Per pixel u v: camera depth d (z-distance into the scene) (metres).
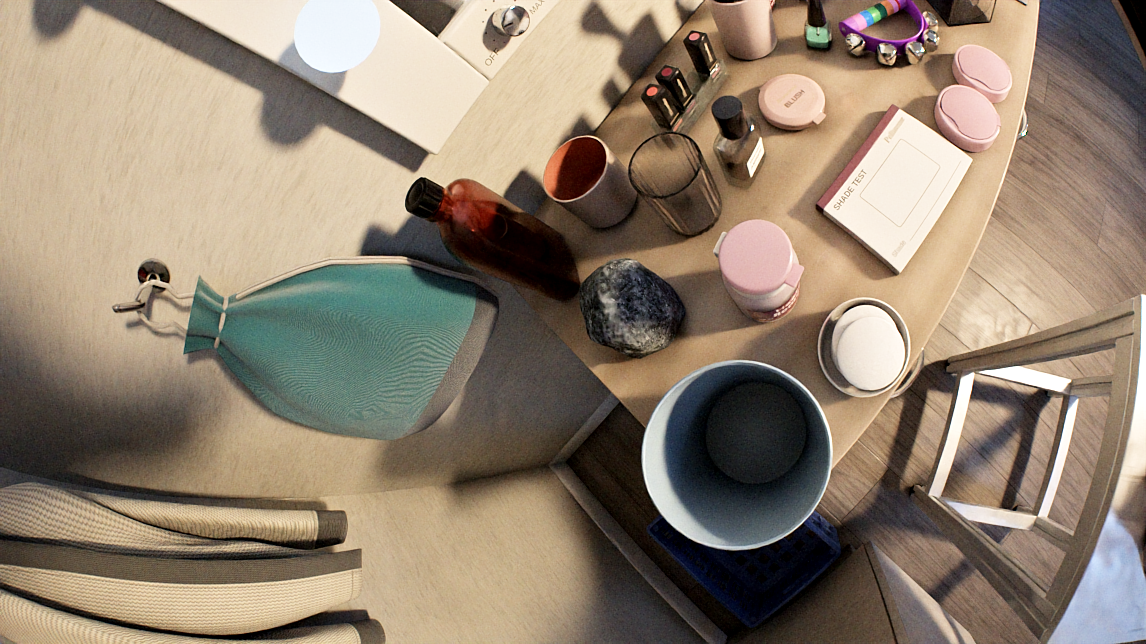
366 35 0.189
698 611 0.850
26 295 0.103
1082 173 0.460
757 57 0.381
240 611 0.220
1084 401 0.394
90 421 0.193
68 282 0.146
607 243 0.437
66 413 0.162
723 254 0.258
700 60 0.372
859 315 0.256
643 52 0.458
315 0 0.158
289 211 0.302
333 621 0.368
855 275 0.290
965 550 0.319
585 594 0.743
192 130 0.197
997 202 0.666
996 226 0.664
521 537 0.812
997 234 0.660
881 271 0.277
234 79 0.202
